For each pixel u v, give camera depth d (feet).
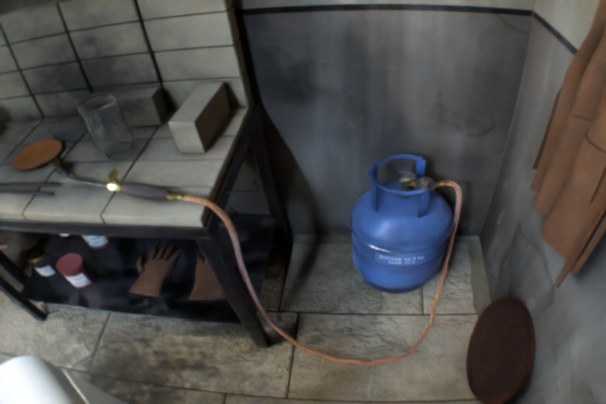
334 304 5.308
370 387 4.397
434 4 3.500
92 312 5.334
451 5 3.487
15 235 5.935
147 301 4.764
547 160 3.177
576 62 2.416
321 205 5.699
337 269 5.734
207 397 4.374
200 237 3.193
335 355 4.751
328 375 4.552
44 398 1.748
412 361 4.613
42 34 3.598
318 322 5.119
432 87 4.197
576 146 2.668
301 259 5.904
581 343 2.555
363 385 4.423
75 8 3.384
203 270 5.006
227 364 4.716
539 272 3.568
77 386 2.143
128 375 4.592
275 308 5.314
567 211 2.723
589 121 2.478
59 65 3.897
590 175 2.384
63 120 4.375
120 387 4.455
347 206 5.677
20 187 3.495
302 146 4.938
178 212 3.116
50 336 5.011
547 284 3.353
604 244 2.441
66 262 4.744
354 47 3.924
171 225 3.146
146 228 3.162
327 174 5.254
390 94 4.307
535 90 3.660
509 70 3.945
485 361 4.126
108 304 4.739
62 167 3.539
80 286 4.873
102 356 4.796
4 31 3.546
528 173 3.967
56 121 4.378
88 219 3.188
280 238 6.010
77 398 1.977
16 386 1.777
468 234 5.956
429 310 5.135
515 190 4.373
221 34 3.605
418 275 4.901
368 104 4.425
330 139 4.829
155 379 4.557
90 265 5.221
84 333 5.066
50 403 1.733
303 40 3.903
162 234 3.203
